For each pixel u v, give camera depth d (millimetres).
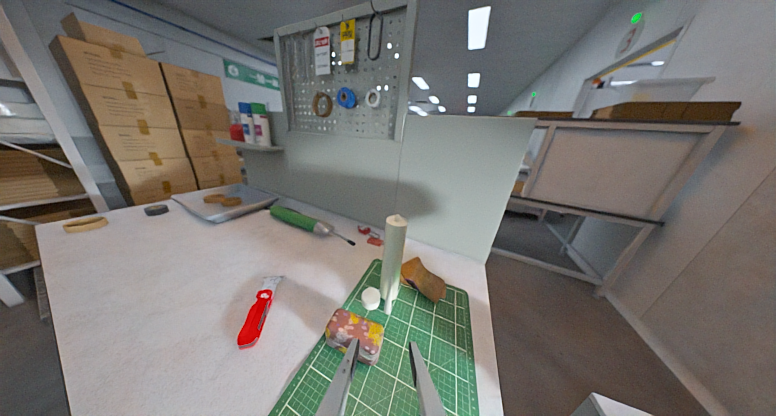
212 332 342
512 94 6692
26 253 1062
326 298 431
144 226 652
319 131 782
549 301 1351
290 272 499
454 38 3355
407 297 449
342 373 122
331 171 809
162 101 1467
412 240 704
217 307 389
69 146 1065
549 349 1027
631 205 1209
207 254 541
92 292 399
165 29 3148
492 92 6647
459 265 584
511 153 480
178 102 1543
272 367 300
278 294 431
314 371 297
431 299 438
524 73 4688
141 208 776
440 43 3569
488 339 370
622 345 1081
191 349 314
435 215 634
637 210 1203
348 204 818
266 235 658
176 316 365
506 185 507
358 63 613
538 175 1396
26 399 701
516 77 5006
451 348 347
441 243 654
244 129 879
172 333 335
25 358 814
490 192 531
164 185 1576
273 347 327
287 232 688
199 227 673
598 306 1342
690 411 821
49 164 1066
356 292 451
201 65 3641
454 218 605
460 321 400
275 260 539
